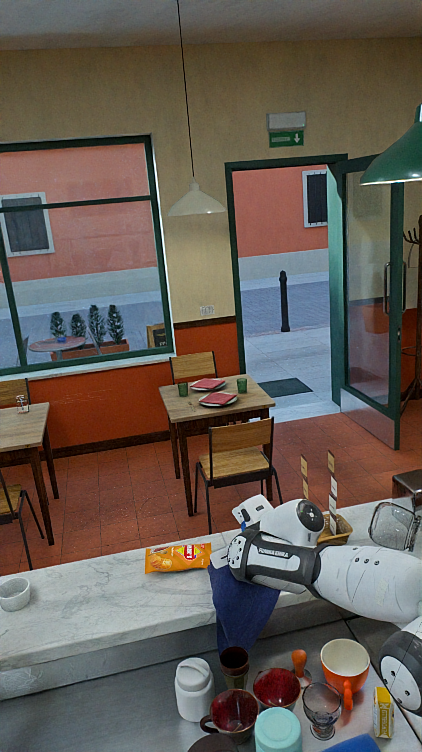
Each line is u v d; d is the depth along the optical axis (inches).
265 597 53.48
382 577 32.02
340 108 180.02
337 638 58.25
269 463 131.37
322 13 147.71
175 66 166.09
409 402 214.05
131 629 51.25
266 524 46.38
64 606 54.90
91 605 54.71
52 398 185.71
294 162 181.28
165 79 166.47
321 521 43.85
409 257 187.80
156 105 167.90
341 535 59.51
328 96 178.16
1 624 53.20
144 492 163.78
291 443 187.61
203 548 60.10
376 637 57.96
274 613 58.37
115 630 51.18
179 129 171.18
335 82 177.43
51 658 50.20
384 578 31.89
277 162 180.09
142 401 192.89
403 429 190.84
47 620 53.20
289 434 194.81
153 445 195.54
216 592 52.74
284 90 174.73
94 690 54.50
